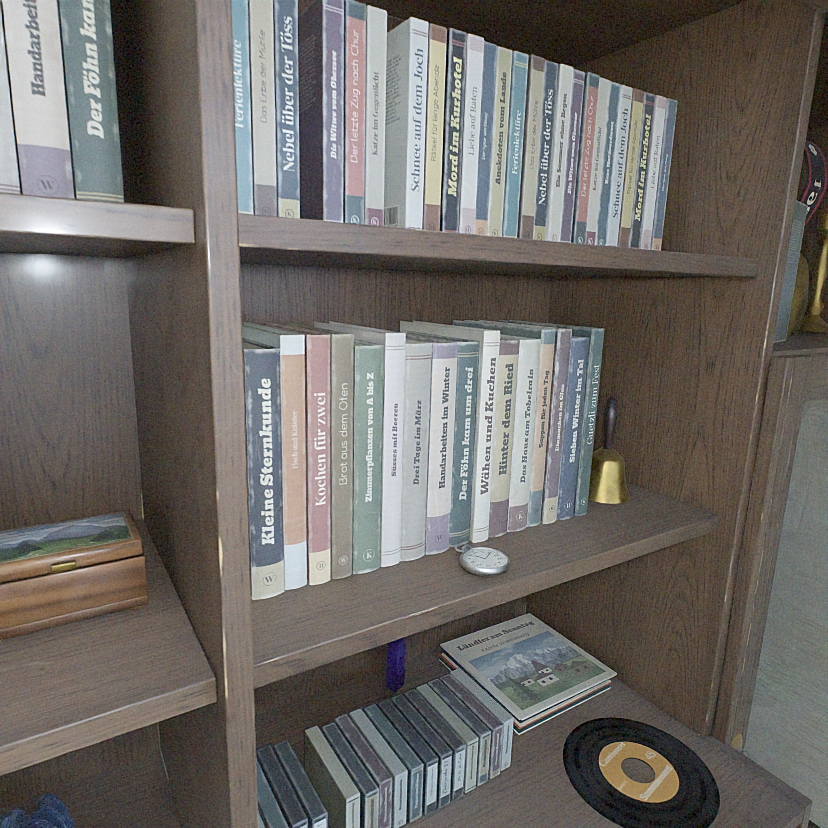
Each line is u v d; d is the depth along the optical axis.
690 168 0.703
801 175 1.127
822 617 1.166
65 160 0.374
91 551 0.442
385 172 0.543
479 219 0.566
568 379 0.644
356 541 0.533
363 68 0.477
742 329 0.669
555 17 0.682
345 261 0.534
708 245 0.693
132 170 0.502
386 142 0.537
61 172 0.373
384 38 0.481
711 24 0.667
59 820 0.593
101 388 0.603
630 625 0.839
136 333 0.570
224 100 0.309
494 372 0.580
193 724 0.493
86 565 0.442
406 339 0.570
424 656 0.907
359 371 0.500
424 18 0.694
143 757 0.701
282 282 0.683
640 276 0.760
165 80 0.365
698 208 0.699
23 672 0.393
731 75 0.654
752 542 0.694
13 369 0.560
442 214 0.539
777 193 0.625
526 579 0.542
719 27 0.660
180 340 0.397
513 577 0.541
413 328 0.673
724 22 0.655
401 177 0.521
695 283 0.711
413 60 0.496
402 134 0.514
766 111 0.627
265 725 0.757
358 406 0.507
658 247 0.714
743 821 0.638
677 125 0.712
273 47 0.436
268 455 0.470
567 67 0.584
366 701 0.806
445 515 0.582
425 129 0.517
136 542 0.458
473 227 0.558
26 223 0.291
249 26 0.425
